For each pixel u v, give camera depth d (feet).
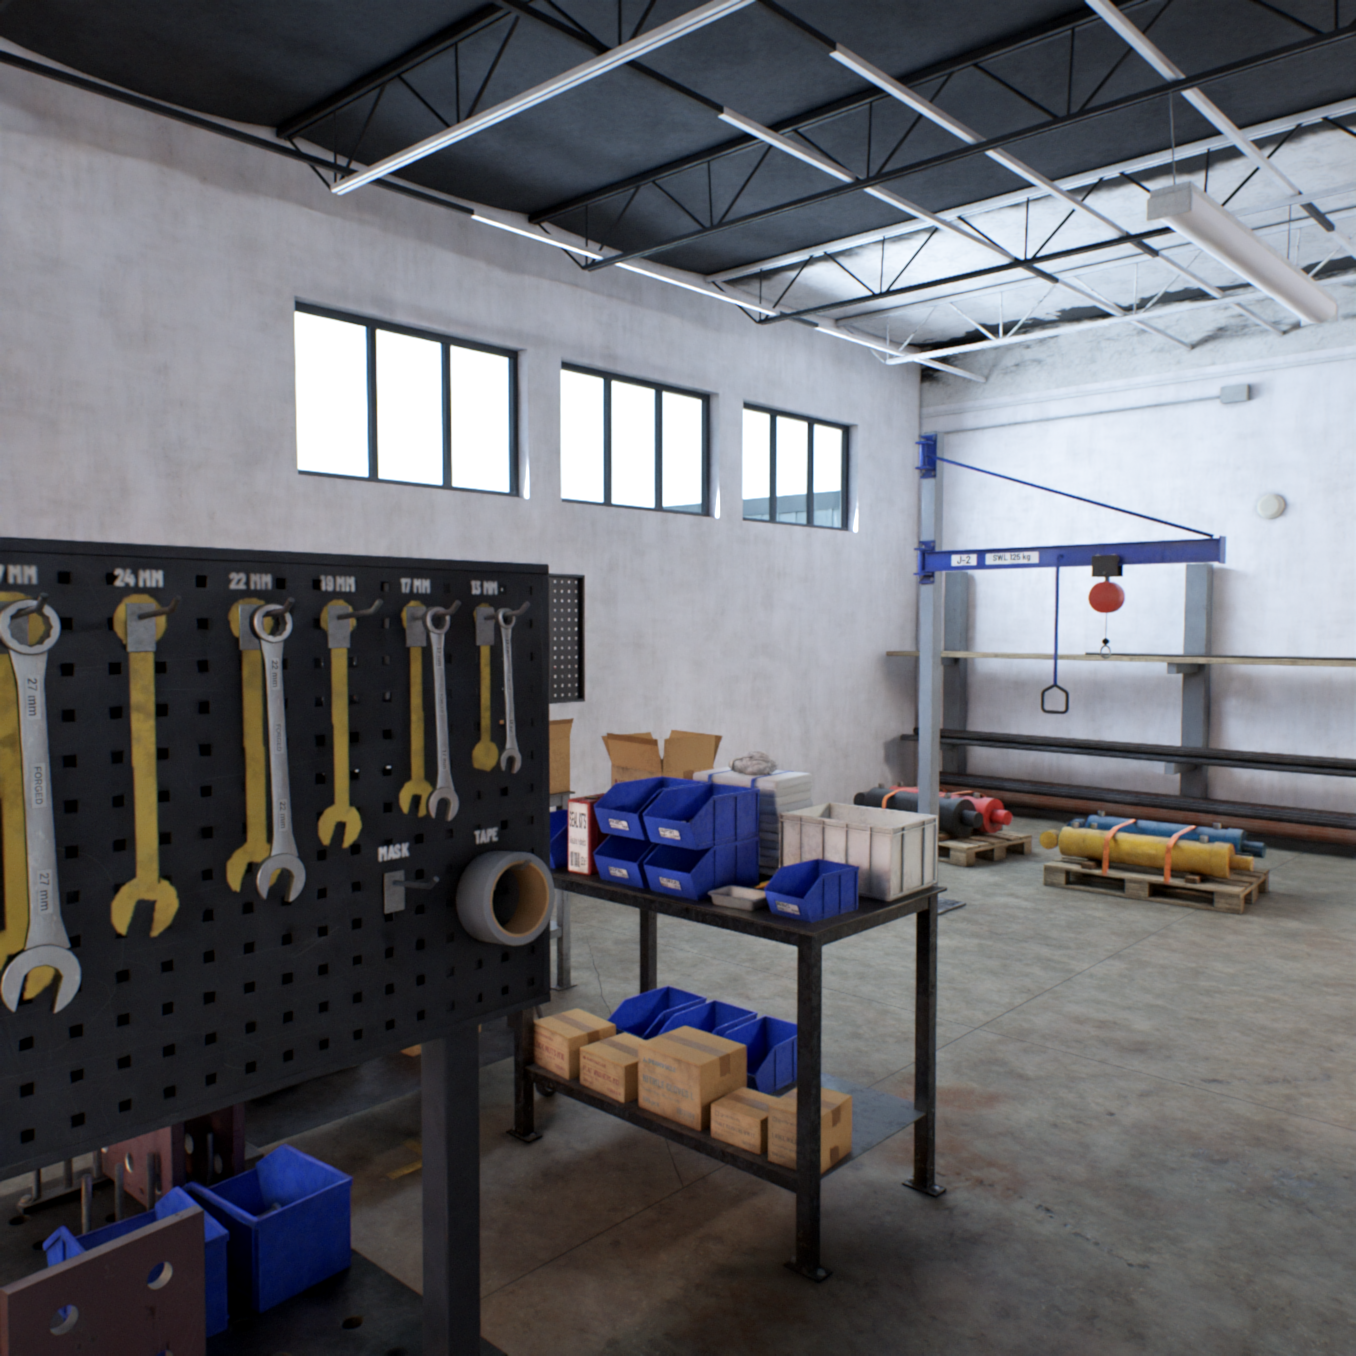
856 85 19.077
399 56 18.168
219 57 17.969
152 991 3.311
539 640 4.334
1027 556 21.158
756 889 10.965
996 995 17.752
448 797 3.849
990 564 21.666
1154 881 23.656
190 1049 3.400
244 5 16.387
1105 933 21.293
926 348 37.307
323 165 18.977
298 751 3.617
